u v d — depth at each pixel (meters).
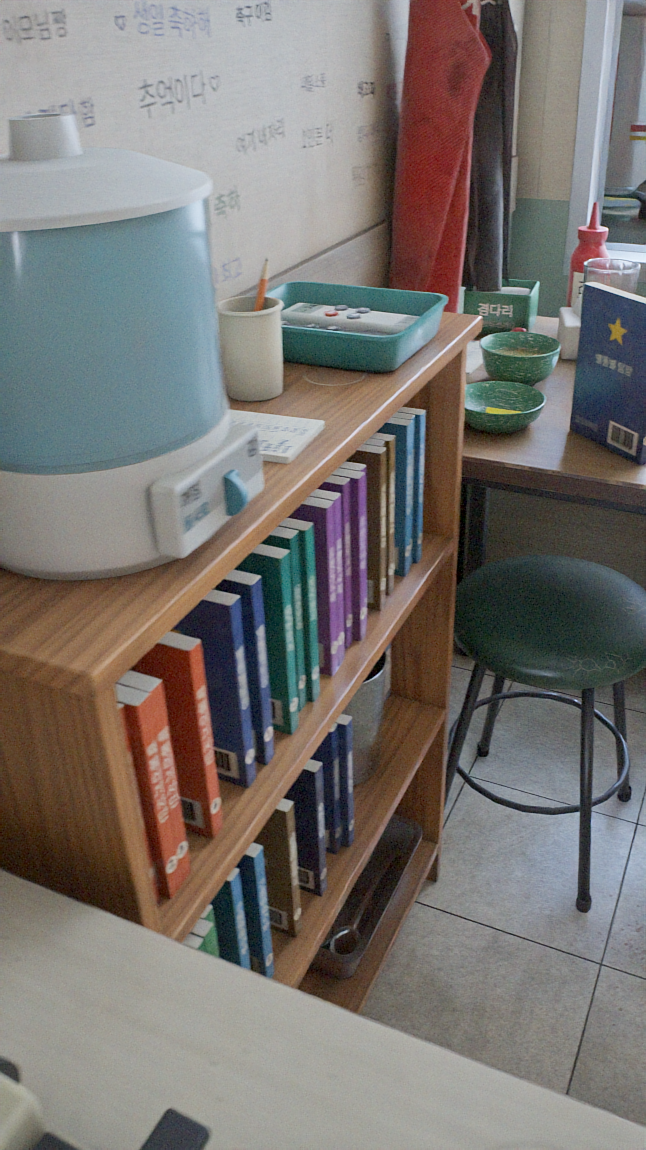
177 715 0.694
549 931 1.401
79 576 0.575
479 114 1.422
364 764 1.163
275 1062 0.496
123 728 0.611
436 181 1.238
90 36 0.712
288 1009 0.523
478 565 1.873
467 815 1.609
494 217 1.483
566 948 1.374
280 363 0.829
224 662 0.734
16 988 0.538
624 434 1.117
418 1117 0.468
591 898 1.422
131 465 0.544
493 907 1.442
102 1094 0.483
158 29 0.783
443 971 1.349
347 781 1.034
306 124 1.051
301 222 1.088
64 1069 0.495
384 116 1.240
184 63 0.826
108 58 0.736
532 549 1.913
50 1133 0.394
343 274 1.194
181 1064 0.496
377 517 0.965
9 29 0.638
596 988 1.315
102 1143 0.461
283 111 0.999
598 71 1.709
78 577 0.576
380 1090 0.481
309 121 1.056
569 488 1.107
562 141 1.798
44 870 0.649
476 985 1.327
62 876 0.642
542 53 1.736
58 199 0.473
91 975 0.545
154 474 0.555
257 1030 0.512
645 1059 1.221
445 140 1.221
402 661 1.291
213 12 0.849
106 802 0.573
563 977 1.333
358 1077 0.487
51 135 0.510
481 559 1.866
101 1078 0.490
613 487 1.082
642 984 1.317
